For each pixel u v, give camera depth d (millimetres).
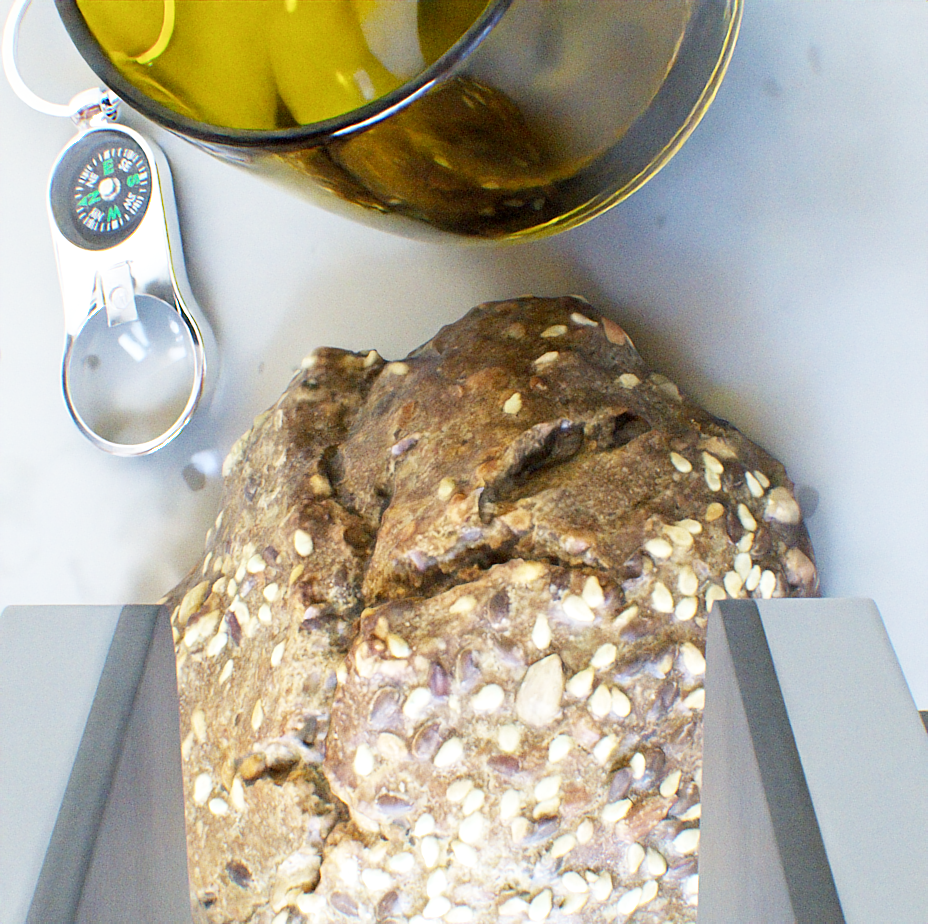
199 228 401
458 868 327
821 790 86
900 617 346
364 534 346
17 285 416
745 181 362
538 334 356
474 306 379
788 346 357
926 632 344
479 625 328
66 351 402
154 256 396
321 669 338
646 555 329
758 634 99
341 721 332
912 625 345
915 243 350
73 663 97
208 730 353
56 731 91
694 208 365
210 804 352
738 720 95
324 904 337
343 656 338
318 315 390
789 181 359
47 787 87
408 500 341
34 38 420
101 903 85
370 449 353
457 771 328
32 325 414
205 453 397
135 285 397
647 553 329
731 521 334
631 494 335
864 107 355
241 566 354
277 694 341
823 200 357
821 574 351
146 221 397
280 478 358
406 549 335
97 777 88
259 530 357
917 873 81
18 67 413
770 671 96
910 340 349
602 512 333
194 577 378
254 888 346
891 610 346
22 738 91
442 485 339
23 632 100
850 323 353
